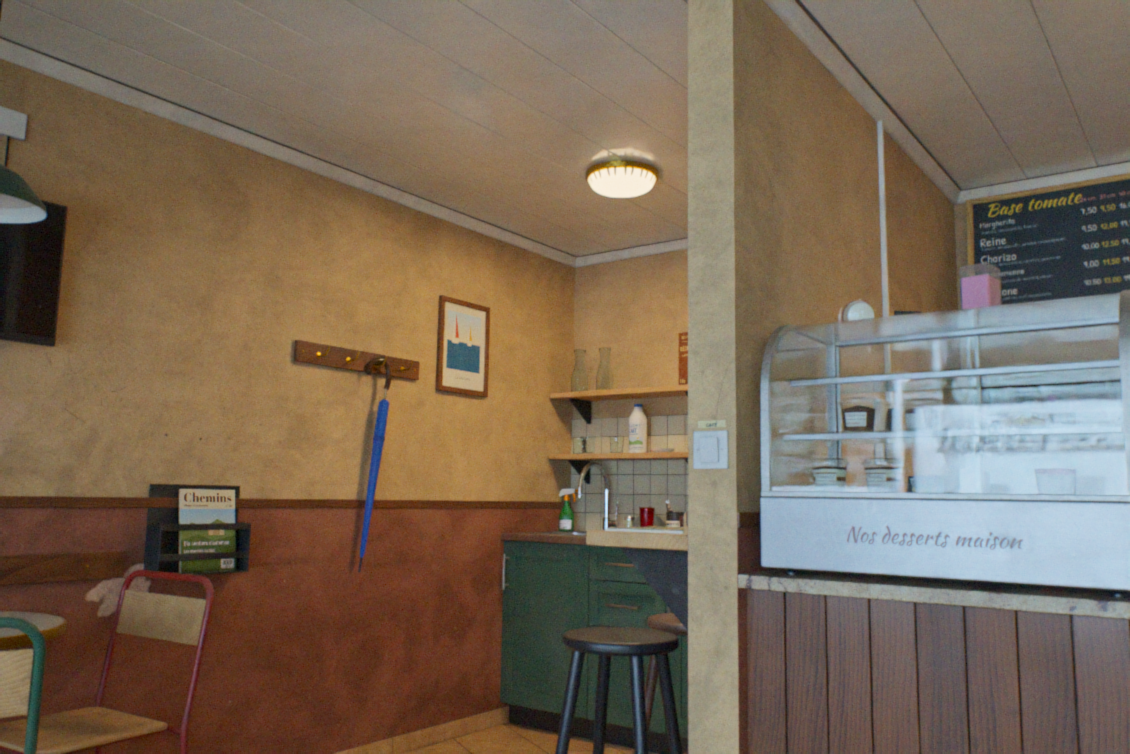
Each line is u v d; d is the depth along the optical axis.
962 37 2.587
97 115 2.942
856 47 2.654
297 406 3.500
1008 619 1.701
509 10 2.486
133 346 2.989
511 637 4.327
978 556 1.734
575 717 4.143
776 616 1.968
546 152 3.508
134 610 2.707
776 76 2.362
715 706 1.983
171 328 3.101
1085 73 2.790
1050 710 1.643
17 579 2.644
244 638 3.247
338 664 3.575
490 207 4.194
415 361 3.999
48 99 2.820
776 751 1.933
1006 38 2.588
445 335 4.175
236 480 3.265
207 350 3.205
